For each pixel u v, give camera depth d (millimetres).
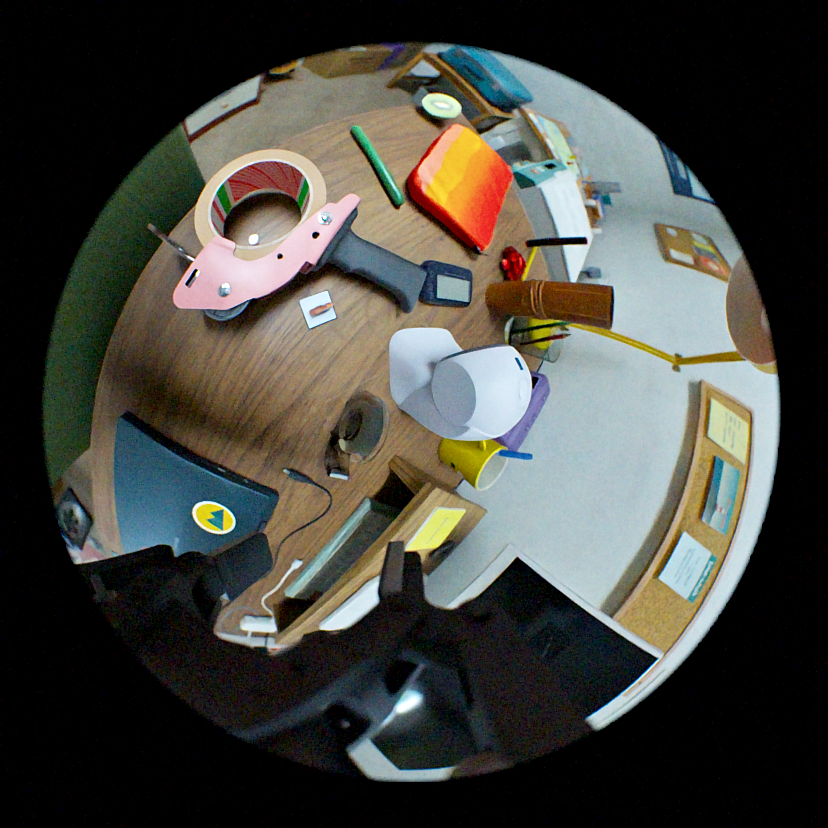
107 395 62
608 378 358
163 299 87
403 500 361
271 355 175
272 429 199
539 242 275
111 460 71
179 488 131
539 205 270
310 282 168
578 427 366
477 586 202
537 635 122
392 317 230
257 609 260
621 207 489
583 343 440
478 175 161
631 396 303
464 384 166
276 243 99
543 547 296
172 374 117
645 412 268
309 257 115
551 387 453
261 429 192
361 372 235
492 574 202
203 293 82
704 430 137
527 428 351
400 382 244
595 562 217
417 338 251
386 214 173
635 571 153
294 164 67
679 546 103
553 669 78
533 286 223
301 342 187
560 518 305
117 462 71
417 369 214
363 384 242
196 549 151
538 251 330
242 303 106
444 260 234
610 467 284
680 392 210
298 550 272
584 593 196
